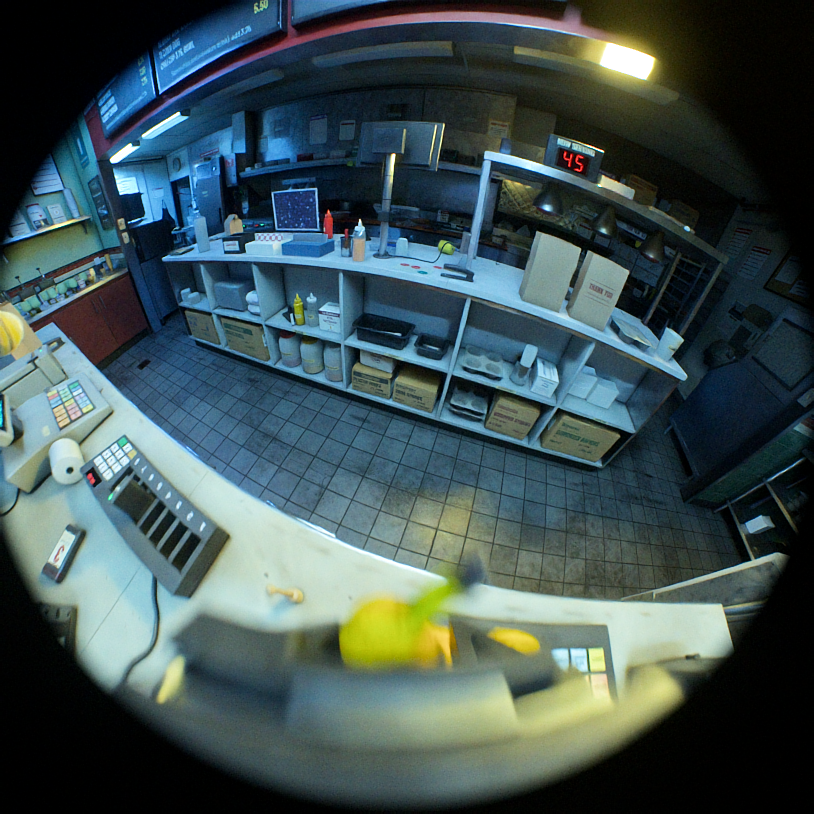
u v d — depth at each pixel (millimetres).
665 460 1578
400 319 1532
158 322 2259
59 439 285
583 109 1303
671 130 934
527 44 364
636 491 1368
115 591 189
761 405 792
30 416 279
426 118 1951
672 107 709
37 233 842
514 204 2564
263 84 1434
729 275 1453
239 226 1618
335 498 1294
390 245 1399
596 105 1148
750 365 909
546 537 1179
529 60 837
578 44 294
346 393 1789
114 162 2048
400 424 1706
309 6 322
